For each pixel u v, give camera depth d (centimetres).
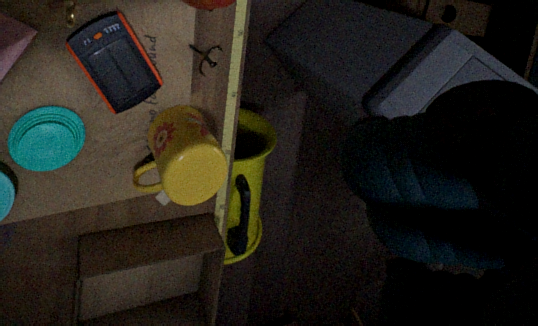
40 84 43.9
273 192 176.4
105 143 48.6
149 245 49.7
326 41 130.0
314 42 133.5
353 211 201.3
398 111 95.5
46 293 49.9
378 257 218.4
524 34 164.3
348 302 216.5
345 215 199.6
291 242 188.1
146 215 53.3
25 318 49.5
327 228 196.3
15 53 41.3
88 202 49.4
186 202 43.3
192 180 42.9
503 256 5.4
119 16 44.2
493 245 5.4
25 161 43.1
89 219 50.0
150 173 52.0
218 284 52.2
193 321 54.6
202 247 50.6
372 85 103.2
